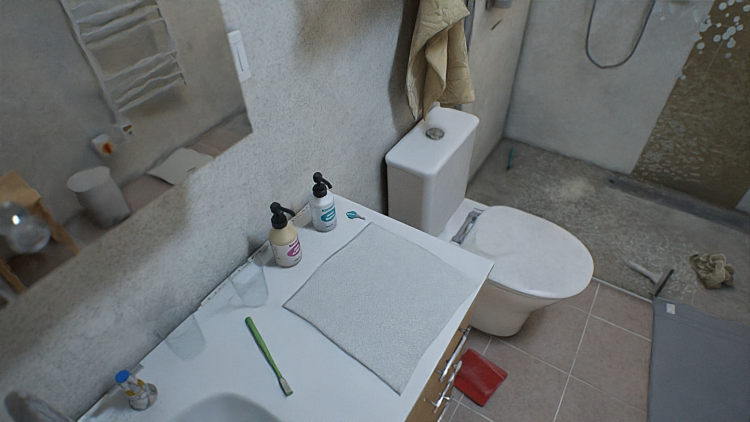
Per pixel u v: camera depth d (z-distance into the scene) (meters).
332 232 1.018
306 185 1.057
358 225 1.032
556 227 1.559
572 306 1.833
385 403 0.722
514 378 1.612
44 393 0.643
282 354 0.794
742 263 1.967
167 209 0.723
